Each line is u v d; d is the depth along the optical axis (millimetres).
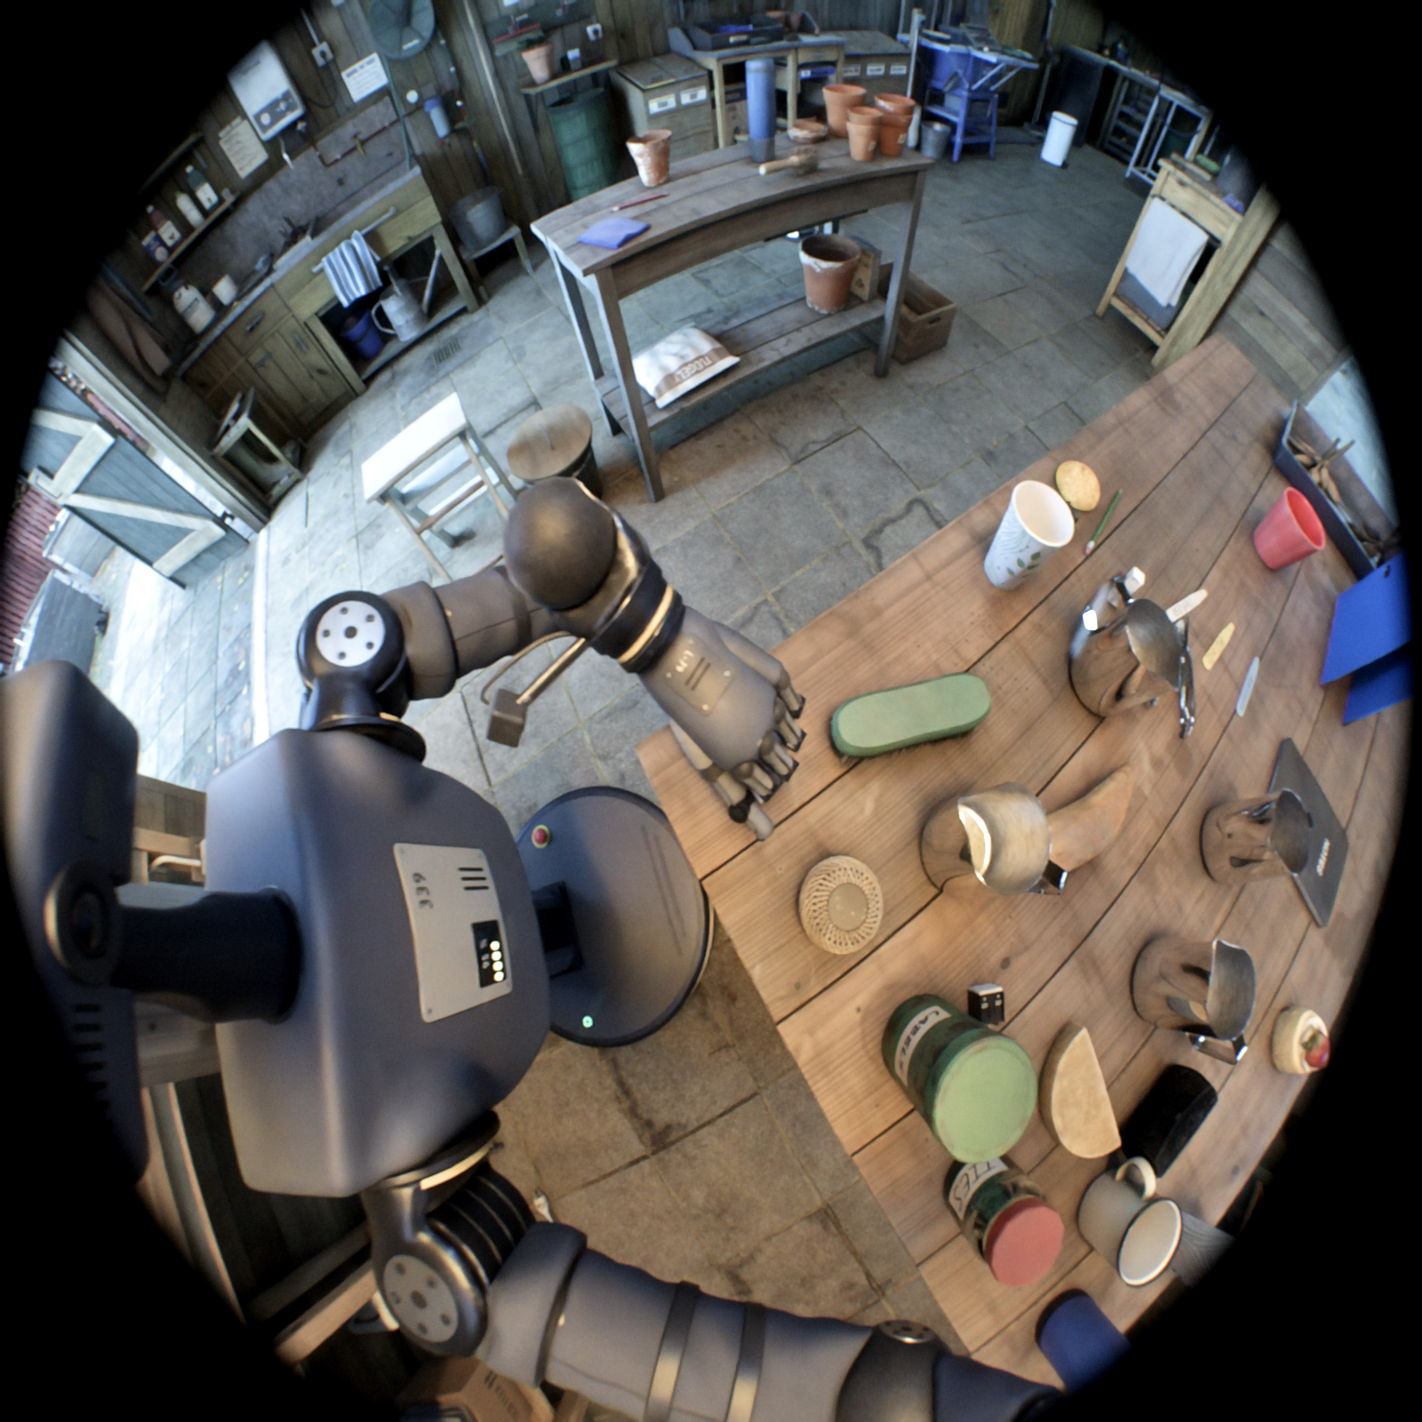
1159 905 367
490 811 464
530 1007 385
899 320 1595
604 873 984
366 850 275
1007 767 445
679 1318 181
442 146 1762
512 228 2161
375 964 239
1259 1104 255
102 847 91
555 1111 1039
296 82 1056
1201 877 364
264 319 1559
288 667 1633
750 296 1989
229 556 1967
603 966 921
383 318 2337
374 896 262
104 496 1252
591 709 1393
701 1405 138
